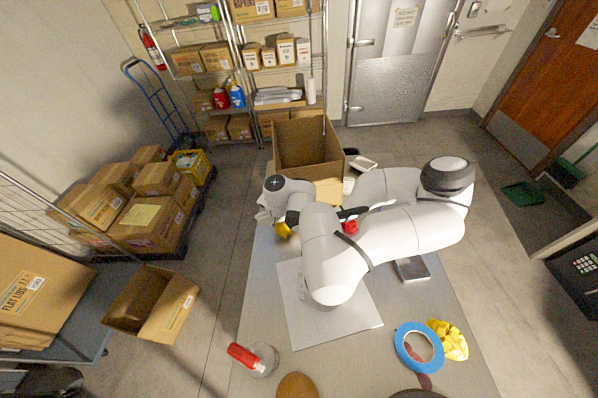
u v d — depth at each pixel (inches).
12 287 51.61
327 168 30.29
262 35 91.67
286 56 84.47
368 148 105.95
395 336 25.10
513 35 87.62
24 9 61.46
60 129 68.89
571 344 49.59
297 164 47.05
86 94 77.39
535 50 79.52
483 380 22.39
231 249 76.83
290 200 26.40
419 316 26.81
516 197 77.31
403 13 81.55
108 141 84.91
